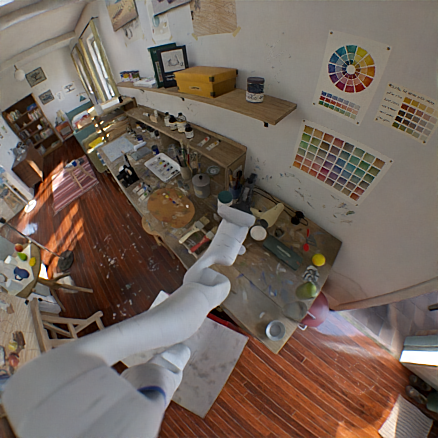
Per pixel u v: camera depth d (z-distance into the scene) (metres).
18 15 0.682
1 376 0.240
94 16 1.326
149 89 1.024
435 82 0.147
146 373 0.153
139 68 1.373
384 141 0.368
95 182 2.769
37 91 3.277
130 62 1.424
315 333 0.951
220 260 0.349
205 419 0.630
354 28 0.256
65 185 2.878
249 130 0.898
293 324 0.521
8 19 0.641
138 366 0.174
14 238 2.125
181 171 1.155
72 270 1.695
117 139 1.823
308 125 0.601
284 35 0.443
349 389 0.503
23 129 3.463
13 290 0.802
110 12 1.051
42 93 3.406
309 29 0.364
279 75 0.571
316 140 0.607
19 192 2.845
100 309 1.373
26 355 0.440
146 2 0.758
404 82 0.226
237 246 0.363
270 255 0.763
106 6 1.054
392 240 0.456
